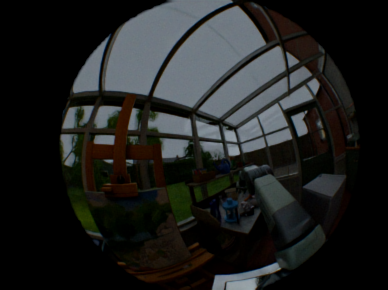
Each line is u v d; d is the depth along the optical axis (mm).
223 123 1742
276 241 59
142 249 103
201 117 1377
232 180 1426
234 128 2117
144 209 221
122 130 263
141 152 343
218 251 540
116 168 213
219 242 529
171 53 383
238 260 328
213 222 504
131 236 114
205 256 230
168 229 246
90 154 124
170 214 287
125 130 274
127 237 97
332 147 472
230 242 550
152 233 189
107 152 208
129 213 168
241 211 603
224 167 1046
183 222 672
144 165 604
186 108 1109
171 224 267
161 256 132
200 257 221
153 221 222
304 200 451
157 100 813
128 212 167
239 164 1398
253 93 1158
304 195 474
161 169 395
